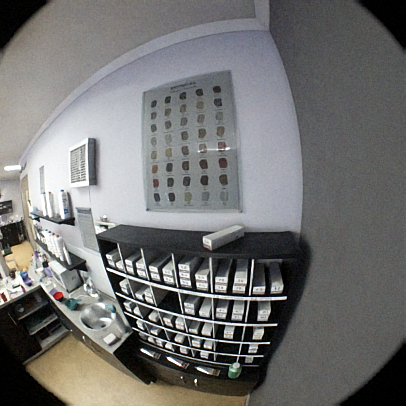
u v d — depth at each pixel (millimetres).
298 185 552
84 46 411
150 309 748
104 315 907
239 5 323
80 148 793
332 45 128
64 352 612
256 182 599
